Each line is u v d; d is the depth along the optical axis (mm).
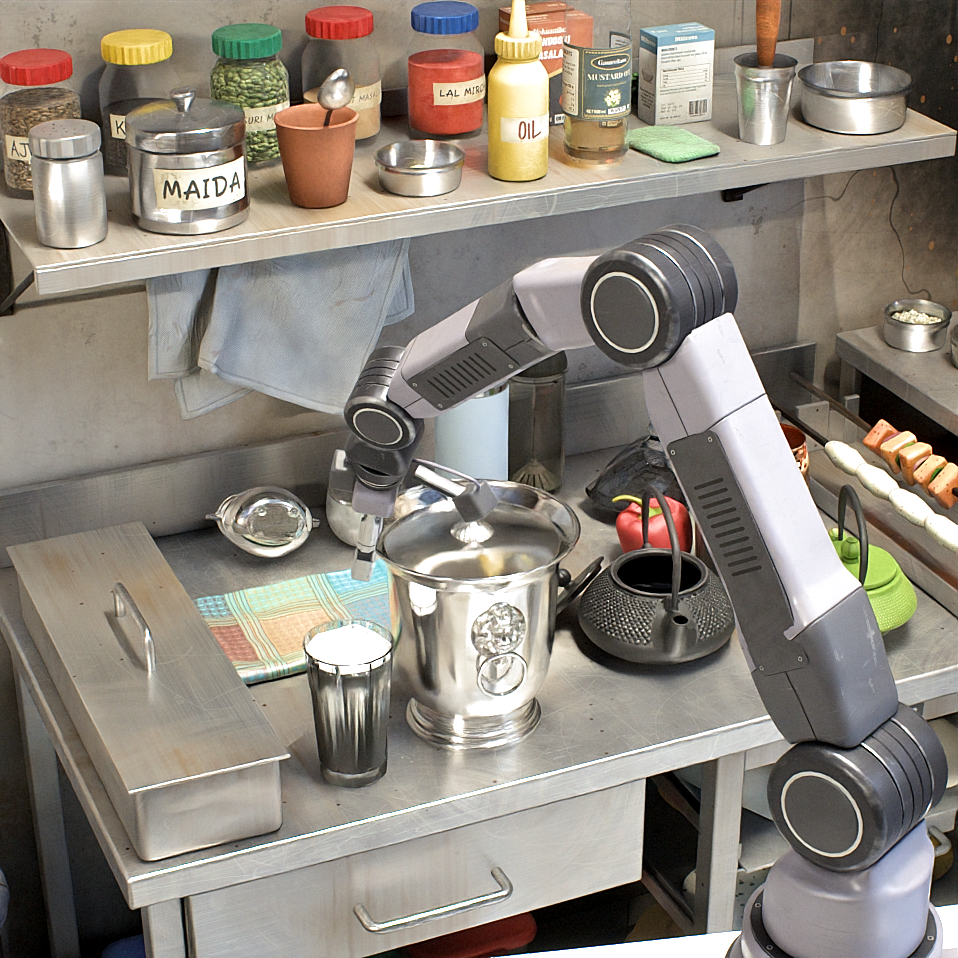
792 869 1433
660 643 2090
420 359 1528
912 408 2740
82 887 2559
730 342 1386
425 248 2391
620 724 2037
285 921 1916
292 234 1984
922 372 2542
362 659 1909
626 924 2964
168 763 1829
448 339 1507
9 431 2274
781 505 1380
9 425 2272
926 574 2251
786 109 2195
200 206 1951
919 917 1440
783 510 1380
